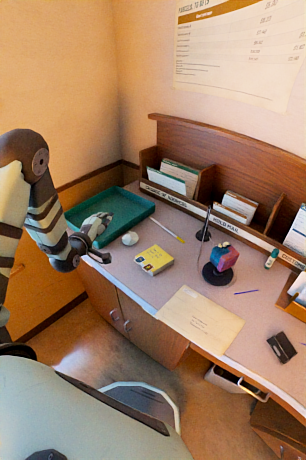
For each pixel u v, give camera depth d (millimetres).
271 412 798
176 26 579
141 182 1049
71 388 178
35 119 755
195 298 655
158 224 907
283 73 478
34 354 261
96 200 1015
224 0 477
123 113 1038
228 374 1207
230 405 1037
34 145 238
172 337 751
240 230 807
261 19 451
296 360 468
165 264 731
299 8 413
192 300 650
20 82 613
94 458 121
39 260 1168
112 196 1061
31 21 554
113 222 919
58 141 905
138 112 973
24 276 1129
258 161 720
